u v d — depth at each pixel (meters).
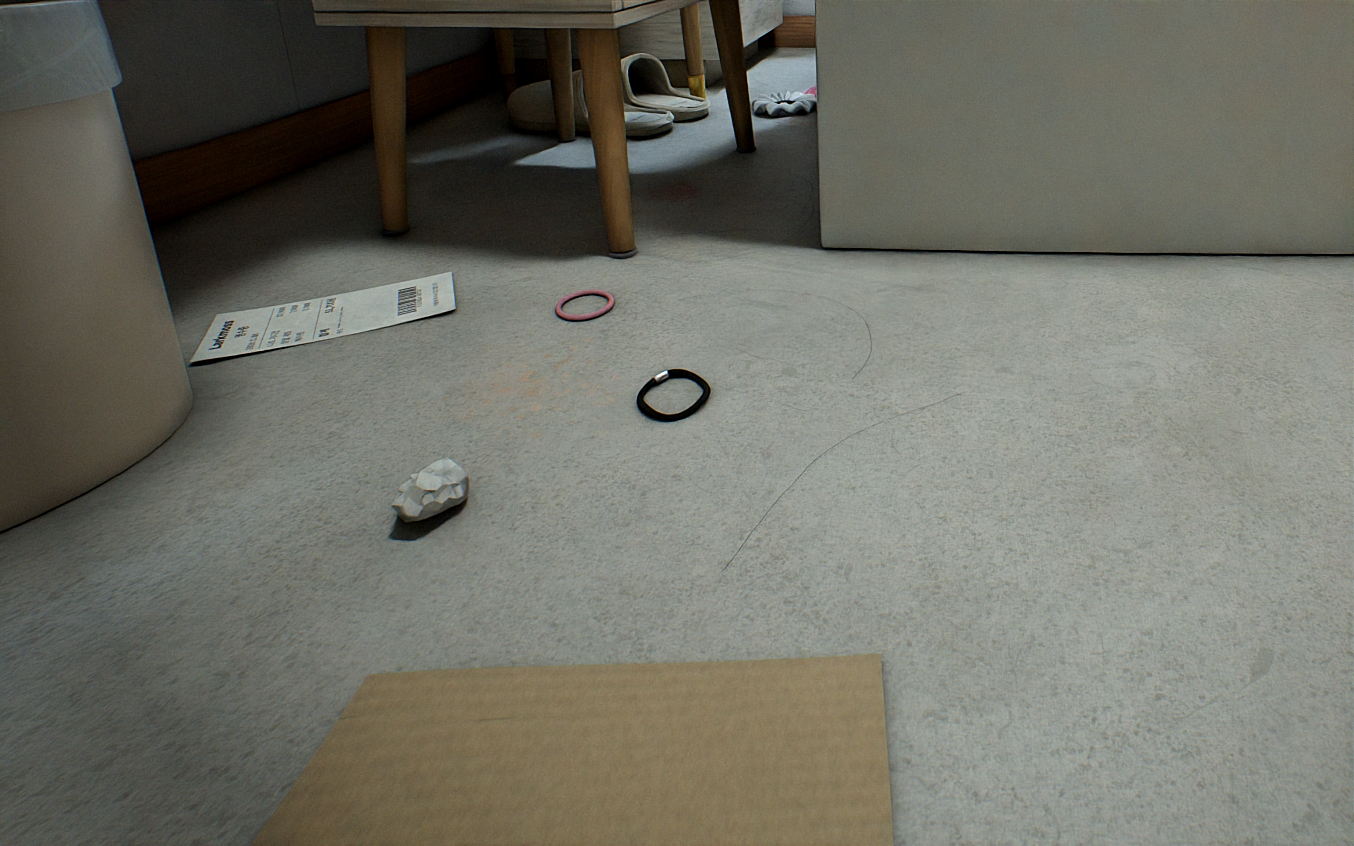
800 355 0.561
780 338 0.582
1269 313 0.630
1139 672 0.322
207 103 0.784
